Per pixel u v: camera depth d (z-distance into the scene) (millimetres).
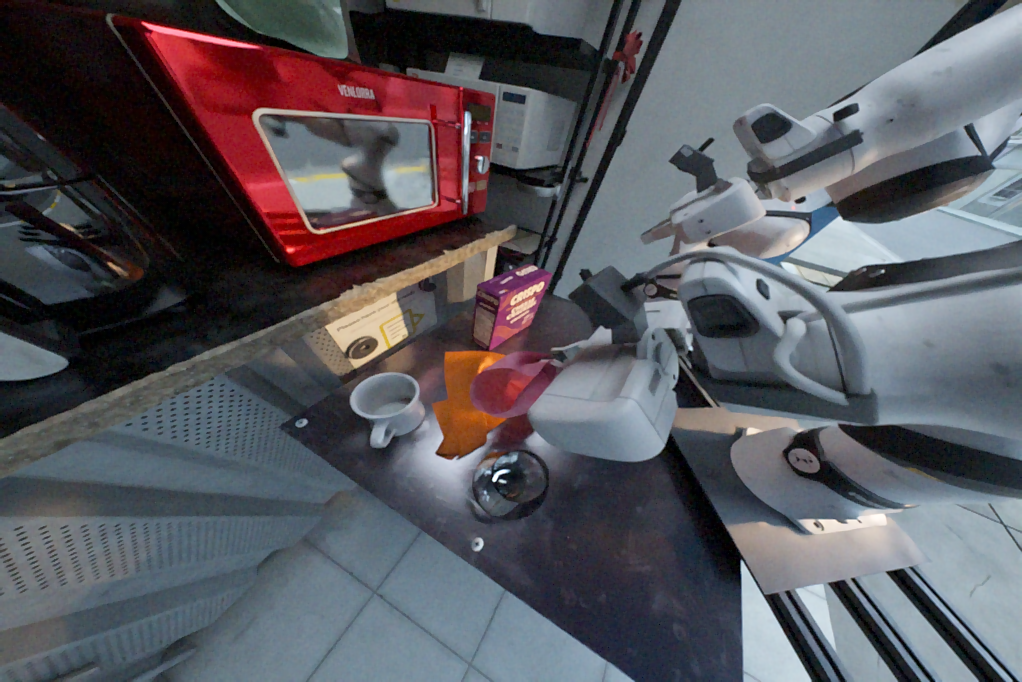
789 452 388
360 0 1119
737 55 913
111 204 223
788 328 119
